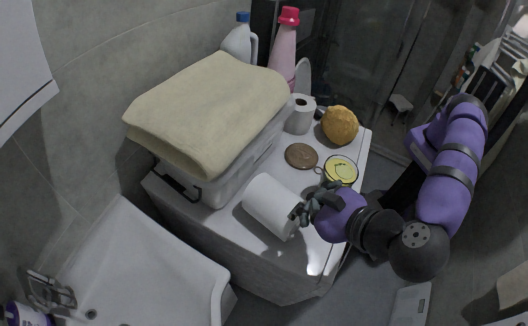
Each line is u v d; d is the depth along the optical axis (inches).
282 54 24.84
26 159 7.97
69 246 13.41
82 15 8.25
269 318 40.45
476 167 8.50
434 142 26.61
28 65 4.02
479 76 23.05
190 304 16.19
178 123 13.80
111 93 14.32
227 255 24.54
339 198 11.40
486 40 40.05
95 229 16.26
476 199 35.11
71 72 9.75
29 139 7.93
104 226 16.76
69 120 11.15
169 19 16.21
